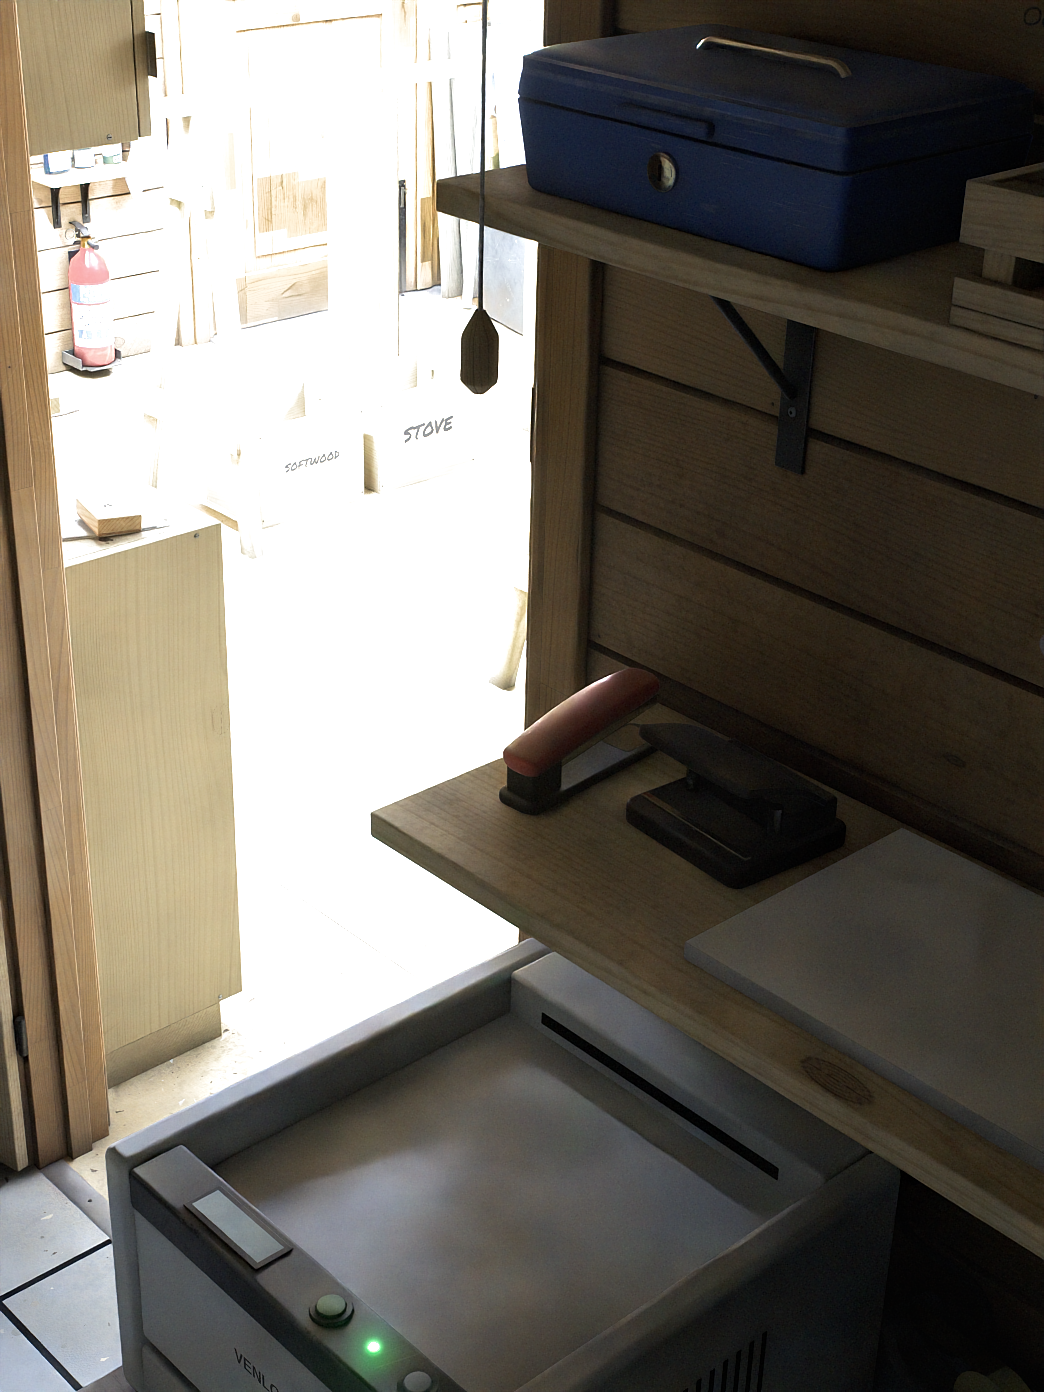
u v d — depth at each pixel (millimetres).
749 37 1235
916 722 1377
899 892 1308
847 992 1210
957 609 1323
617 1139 1423
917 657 1360
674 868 1351
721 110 1096
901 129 1067
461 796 1428
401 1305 1278
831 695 1428
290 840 3526
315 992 3134
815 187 1063
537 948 1566
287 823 3576
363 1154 1403
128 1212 1357
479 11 6262
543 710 1646
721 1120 1402
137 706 2706
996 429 1260
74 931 2654
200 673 2759
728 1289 1252
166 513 2714
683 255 1116
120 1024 2887
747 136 1086
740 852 1334
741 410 1415
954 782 1368
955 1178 1089
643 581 1537
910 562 1340
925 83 1118
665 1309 1231
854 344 1322
